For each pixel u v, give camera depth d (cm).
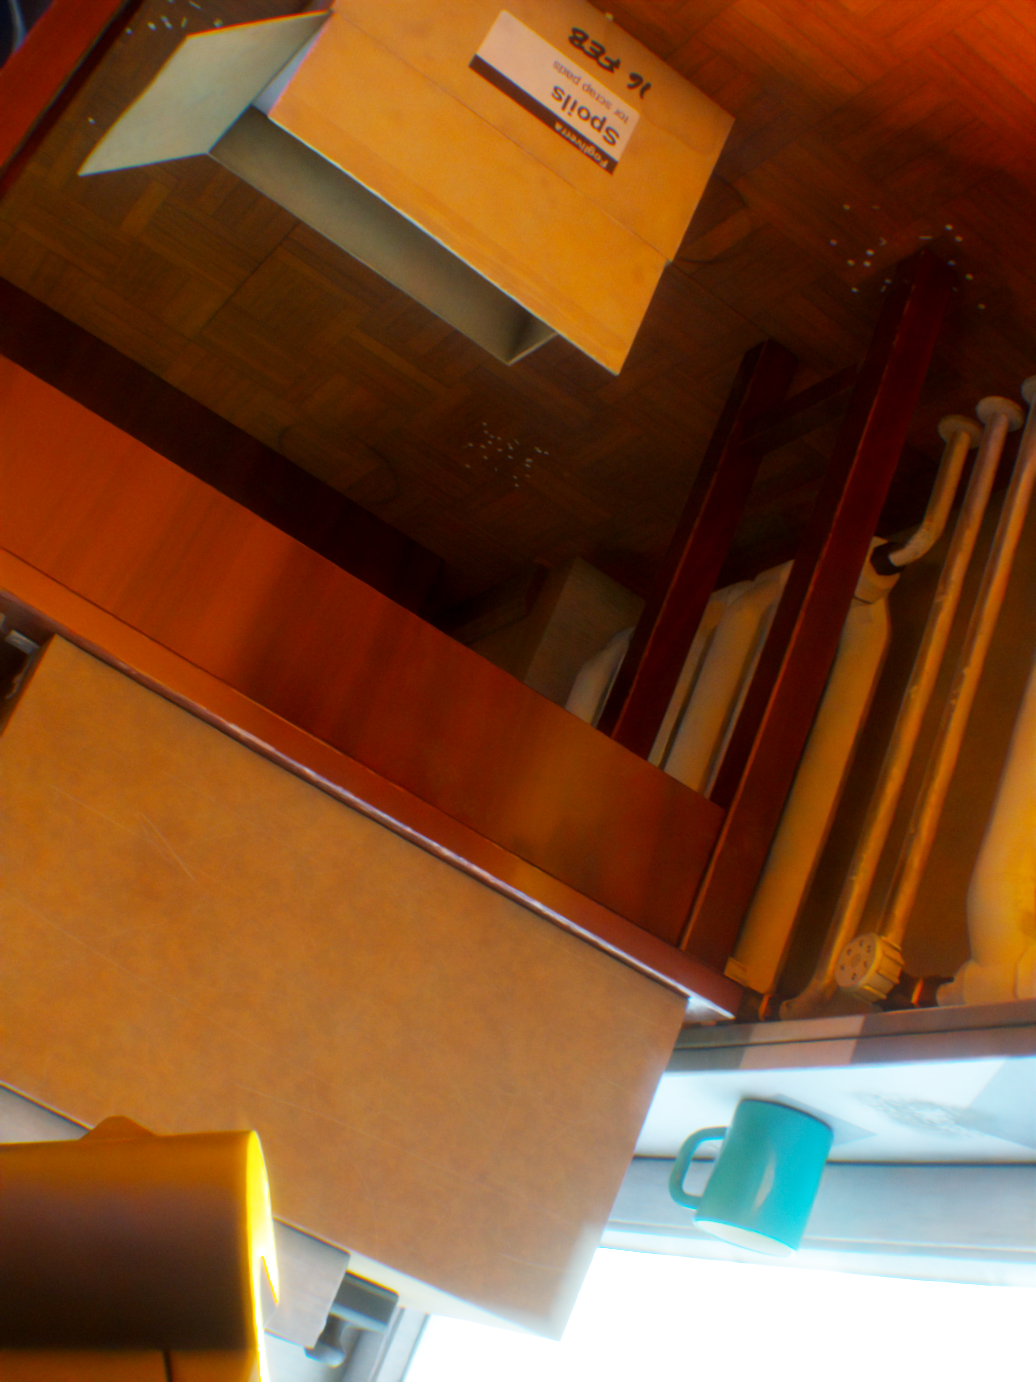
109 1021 100.8
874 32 129.2
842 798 169.8
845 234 150.8
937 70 130.1
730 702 170.5
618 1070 116.8
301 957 107.5
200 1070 102.9
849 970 126.3
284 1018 106.2
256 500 220.1
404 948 111.0
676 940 122.3
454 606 242.8
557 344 181.3
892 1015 110.3
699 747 168.2
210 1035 103.6
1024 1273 113.1
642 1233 152.3
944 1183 122.6
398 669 115.9
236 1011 104.8
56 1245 9.0
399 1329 179.1
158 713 106.1
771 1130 123.5
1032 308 149.6
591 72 136.0
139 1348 8.8
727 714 170.2
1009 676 156.7
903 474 178.5
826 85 136.1
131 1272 8.9
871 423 140.2
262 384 209.7
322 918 108.7
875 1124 120.8
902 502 182.8
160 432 215.4
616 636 204.9
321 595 114.2
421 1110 109.3
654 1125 144.7
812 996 139.4
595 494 204.2
